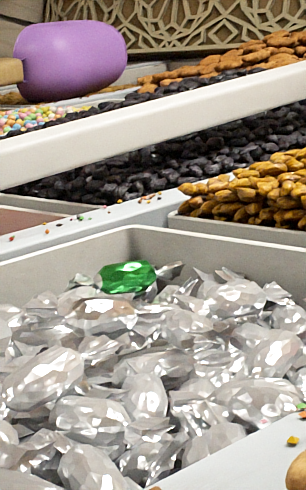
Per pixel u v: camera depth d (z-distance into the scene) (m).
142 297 0.462
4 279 0.464
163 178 0.578
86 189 0.591
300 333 0.363
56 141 0.534
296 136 0.679
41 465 0.312
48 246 0.485
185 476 0.229
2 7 1.931
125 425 0.289
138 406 0.313
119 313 0.362
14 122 0.910
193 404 0.311
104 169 0.597
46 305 0.391
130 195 0.562
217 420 0.302
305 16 1.478
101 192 0.568
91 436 0.290
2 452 0.260
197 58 1.684
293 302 0.423
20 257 0.470
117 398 0.316
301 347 0.351
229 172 0.624
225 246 0.462
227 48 1.585
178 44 1.671
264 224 0.484
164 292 0.448
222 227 0.494
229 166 0.611
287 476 0.175
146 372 0.343
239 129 0.668
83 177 0.612
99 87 1.305
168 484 0.226
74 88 1.244
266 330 0.391
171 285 0.452
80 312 0.355
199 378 0.340
